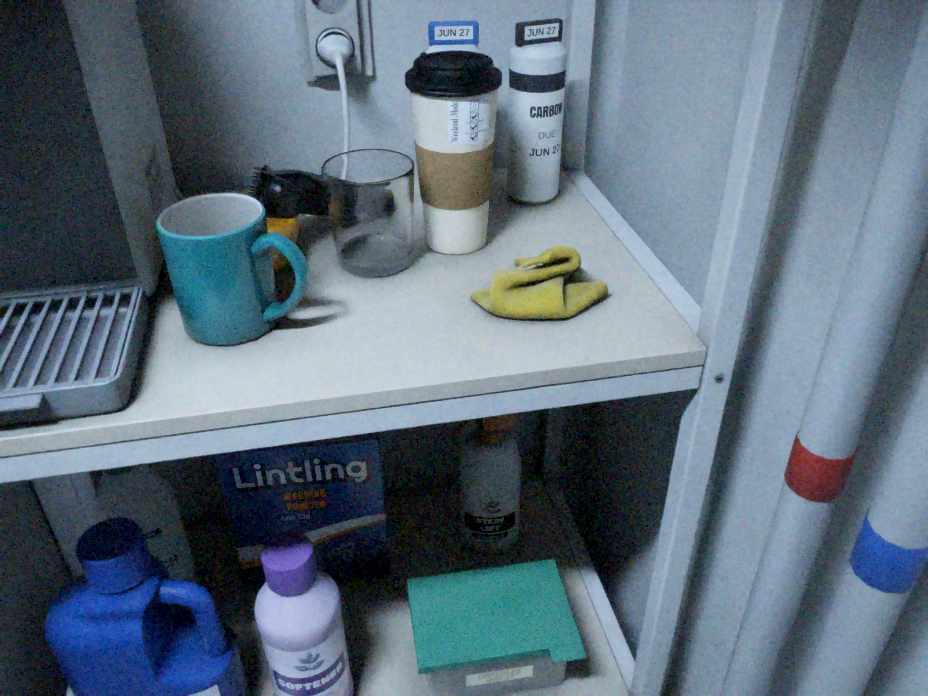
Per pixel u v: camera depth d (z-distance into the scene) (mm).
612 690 903
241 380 578
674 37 762
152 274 659
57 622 742
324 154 882
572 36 828
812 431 466
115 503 895
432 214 720
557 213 811
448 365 592
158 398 562
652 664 834
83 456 549
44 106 560
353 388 569
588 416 1175
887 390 525
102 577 708
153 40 784
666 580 757
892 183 378
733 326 597
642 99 852
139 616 734
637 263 721
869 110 510
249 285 594
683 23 741
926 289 480
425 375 581
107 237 622
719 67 687
